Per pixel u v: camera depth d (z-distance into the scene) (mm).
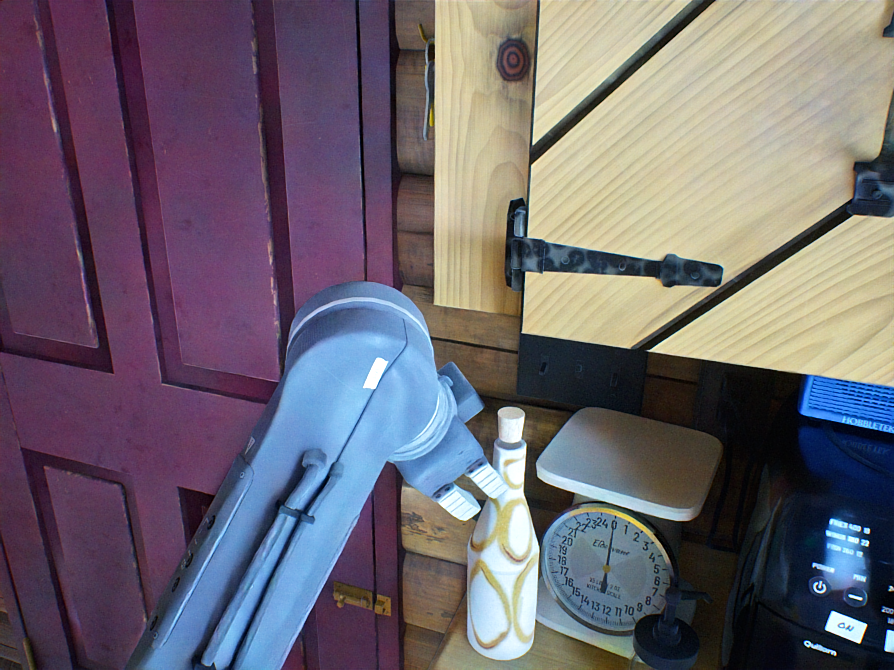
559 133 507
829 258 473
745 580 668
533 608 815
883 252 461
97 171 1124
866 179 447
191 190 1086
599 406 983
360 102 943
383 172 960
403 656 1288
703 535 1022
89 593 1532
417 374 419
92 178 1132
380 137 945
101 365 1291
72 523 1467
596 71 481
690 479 777
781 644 640
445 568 1198
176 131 1059
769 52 444
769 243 482
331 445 409
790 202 469
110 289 1200
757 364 513
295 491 397
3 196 1219
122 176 1111
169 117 1054
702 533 1017
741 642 678
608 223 514
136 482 1346
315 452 402
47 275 1248
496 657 819
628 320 533
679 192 490
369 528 1191
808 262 478
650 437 856
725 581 942
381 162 956
